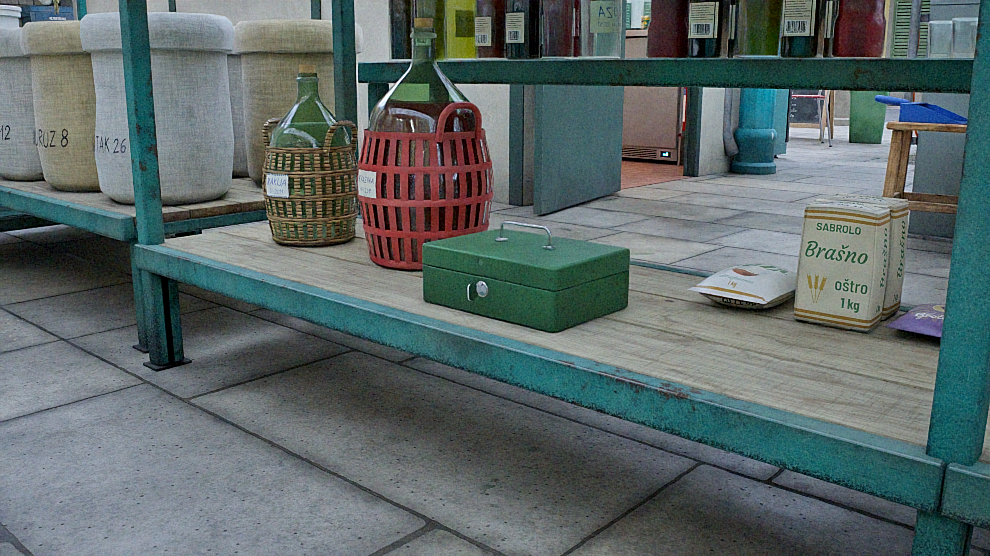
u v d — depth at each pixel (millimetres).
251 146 2203
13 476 1263
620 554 1071
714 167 5295
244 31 2128
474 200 1447
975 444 723
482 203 1471
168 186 1900
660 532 1123
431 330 1145
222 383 1664
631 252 2921
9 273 2585
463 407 1551
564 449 1377
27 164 2362
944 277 2570
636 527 1136
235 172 2440
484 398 1595
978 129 679
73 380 1672
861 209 1090
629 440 1411
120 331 1998
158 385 1650
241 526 1133
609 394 964
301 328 2031
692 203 4059
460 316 1192
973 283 701
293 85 2142
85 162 2118
